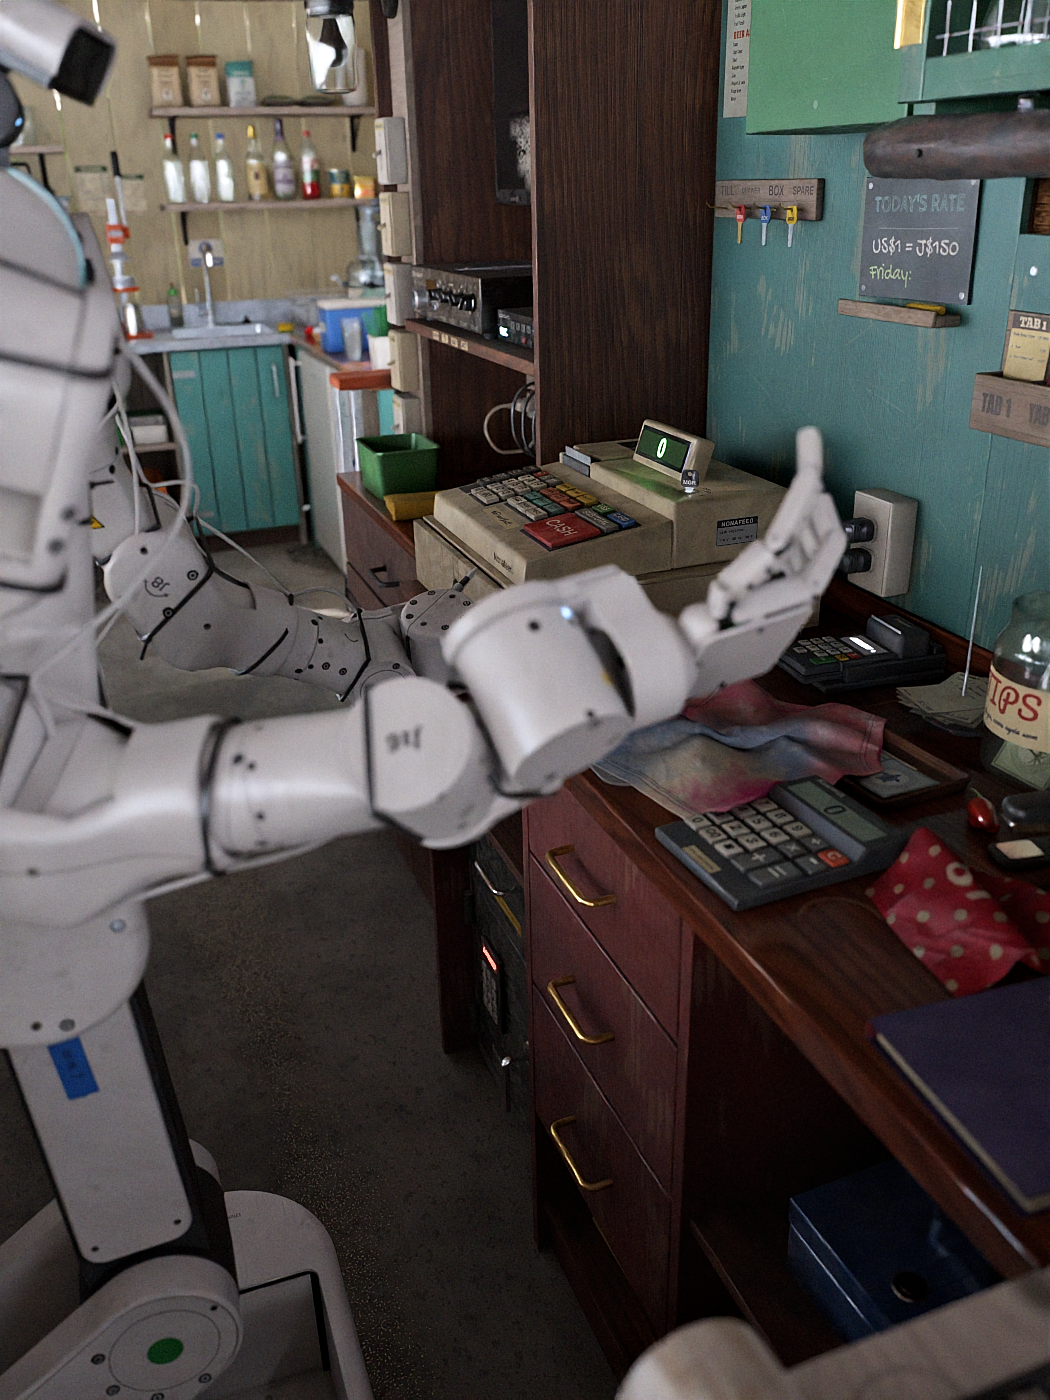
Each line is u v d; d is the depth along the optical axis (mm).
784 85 1334
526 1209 1827
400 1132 1981
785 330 1640
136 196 5010
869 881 1011
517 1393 1548
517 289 2042
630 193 1736
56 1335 992
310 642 1220
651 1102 1221
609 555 1437
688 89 1710
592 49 1642
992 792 1151
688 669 698
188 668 1147
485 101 2331
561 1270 1722
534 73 1626
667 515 1464
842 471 1570
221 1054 2169
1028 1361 557
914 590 1471
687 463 1538
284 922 2554
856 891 998
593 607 692
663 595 1462
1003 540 1312
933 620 1446
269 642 1189
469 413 2556
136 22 4782
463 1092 2065
